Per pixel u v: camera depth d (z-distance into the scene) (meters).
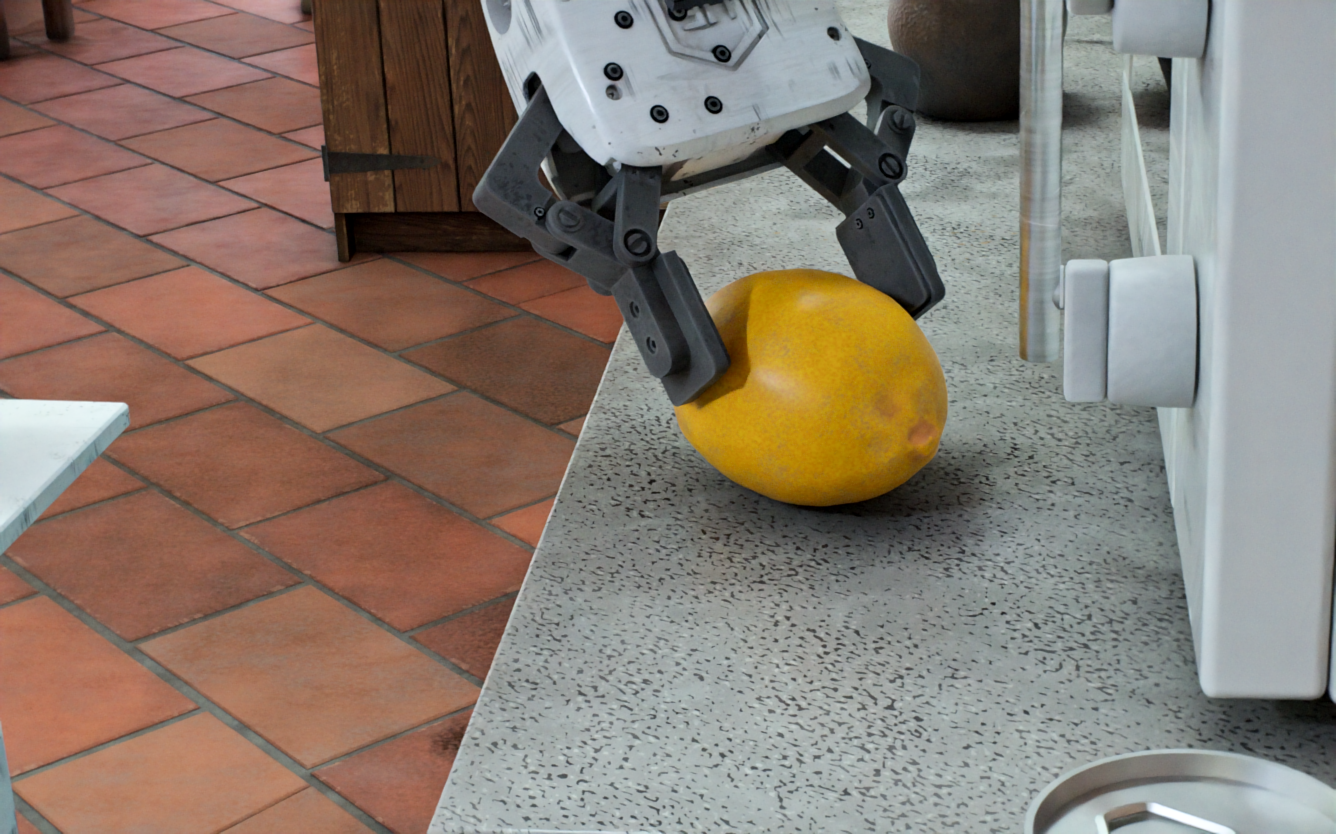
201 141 4.565
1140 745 0.655
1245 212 0.595
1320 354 0.606
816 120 0.794
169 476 3.153
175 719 2.579
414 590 2.823
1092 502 0.794
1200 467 0.647
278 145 4.518
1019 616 0.725
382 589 2.829
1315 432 0.614
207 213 4.161
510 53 0.792
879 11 1.409
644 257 0.763
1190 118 0.682
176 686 2.645
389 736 2.524
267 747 2.517
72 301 3.786
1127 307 0.650
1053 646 0.707
